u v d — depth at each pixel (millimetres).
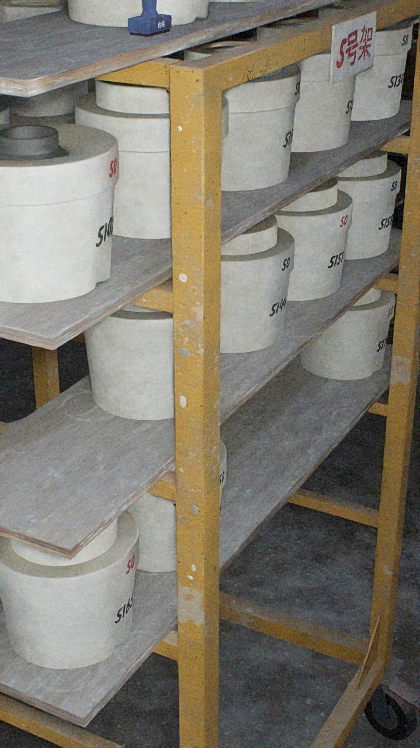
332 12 1804
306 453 1827
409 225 1848
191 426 1251
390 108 1862
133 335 1352
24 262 1109
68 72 990
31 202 1073
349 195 1802
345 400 1997
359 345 2034
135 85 1254
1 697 1680
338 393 2022
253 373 1542
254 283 1544
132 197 1288
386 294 2065
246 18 1264
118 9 1190
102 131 1184
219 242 1178
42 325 1083
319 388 2040
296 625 2342
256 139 1458
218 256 1183
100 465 1318
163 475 1324
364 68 1444
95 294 1156
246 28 1269
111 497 1255
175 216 1150
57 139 1135
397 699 2259
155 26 1144
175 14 1203
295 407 1973
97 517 1218
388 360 2148
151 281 1203
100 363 1405
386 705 2271
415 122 1774
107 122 1251
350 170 1893
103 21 1202
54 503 1243
